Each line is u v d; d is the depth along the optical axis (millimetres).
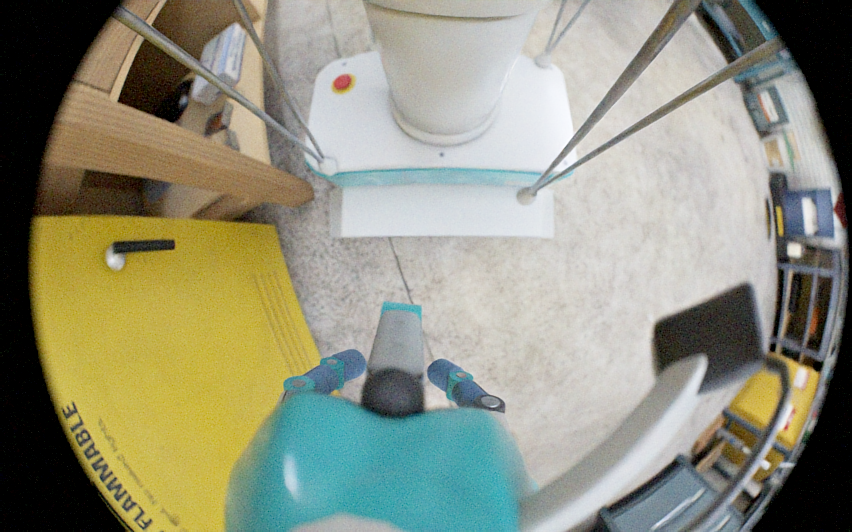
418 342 70
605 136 591
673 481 577
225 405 250
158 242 185
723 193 603
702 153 590
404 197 474
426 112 269
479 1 94
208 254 317
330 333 631
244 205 433
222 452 196
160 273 204
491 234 481
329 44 558
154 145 132
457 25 122
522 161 364
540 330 635
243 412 278
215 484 148
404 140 360
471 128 323
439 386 131
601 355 646
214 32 287
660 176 601
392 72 210
